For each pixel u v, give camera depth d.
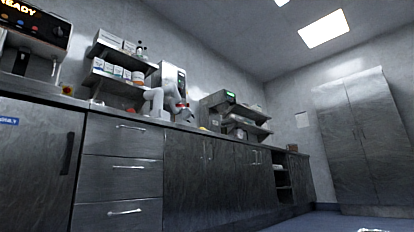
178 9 2.546
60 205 0.886
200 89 2.817
